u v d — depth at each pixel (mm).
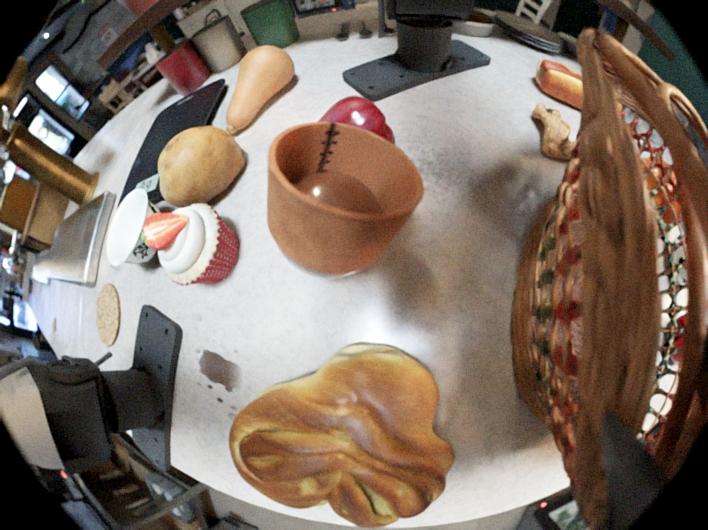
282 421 108
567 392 56
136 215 195
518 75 211
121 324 195
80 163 443
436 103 207
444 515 101
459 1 109
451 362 143
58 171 200
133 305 198
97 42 1161
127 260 160
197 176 165
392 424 101
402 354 134
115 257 164
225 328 173
